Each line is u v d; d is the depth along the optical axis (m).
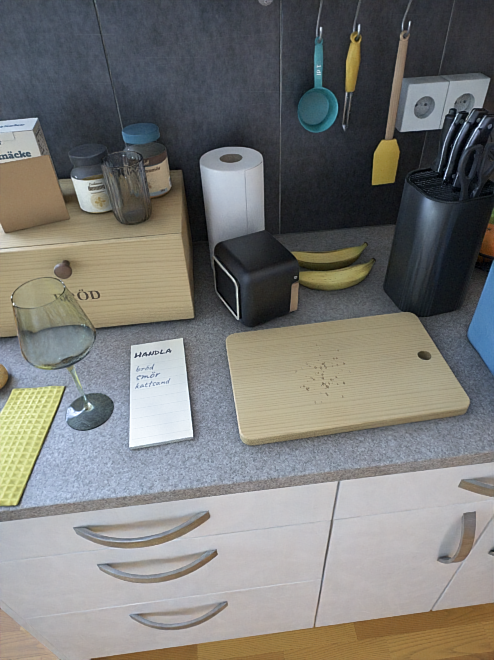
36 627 0.926
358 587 0.977
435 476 0.695
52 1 0.742
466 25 0.830
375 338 0.780
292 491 0.678
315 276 0.896
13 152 0.750
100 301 0.803
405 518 0.780
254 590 0.923
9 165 0.704
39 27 0.763
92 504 0.611
